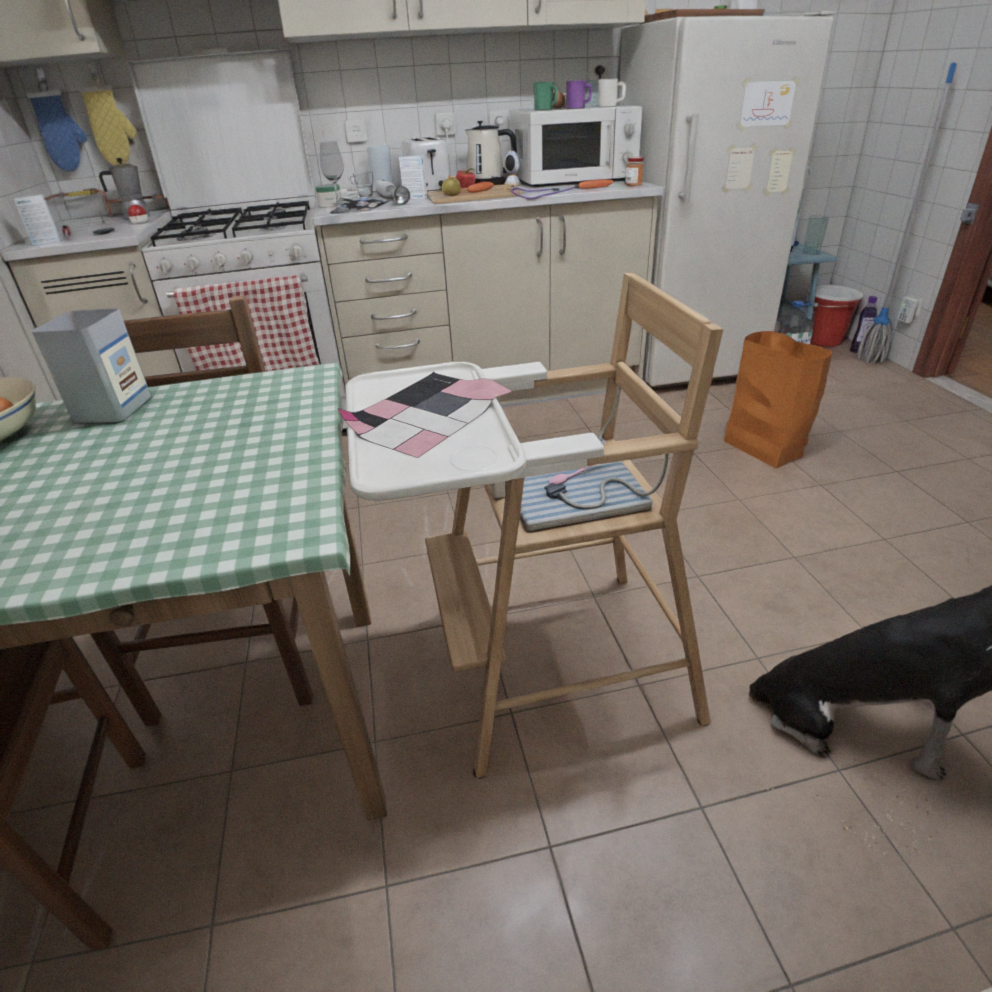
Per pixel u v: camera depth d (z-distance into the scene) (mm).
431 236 2329
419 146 2366
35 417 1253
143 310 2232
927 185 2730
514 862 1205
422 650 1673
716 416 2697
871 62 2836
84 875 1209
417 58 2472
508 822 1273
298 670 1466
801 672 1353
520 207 2339
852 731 1402
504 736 1443
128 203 2370
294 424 1163
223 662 1667
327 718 1505
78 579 817
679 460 1106
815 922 1085
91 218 2495
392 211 2216
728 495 2201
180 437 1143
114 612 849
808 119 2328
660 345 2734
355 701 1080
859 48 2791
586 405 2840
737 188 2419
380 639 1713
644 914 1116
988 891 1103
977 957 1018
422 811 1301
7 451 1134
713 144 2309
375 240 2256
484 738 1304
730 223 2494
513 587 1862
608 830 1249
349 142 2587
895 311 3035
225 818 1304
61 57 2031
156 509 948
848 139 3017
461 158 2712
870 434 2510
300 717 1511
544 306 2575
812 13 2176
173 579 810
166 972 1065
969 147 2500
